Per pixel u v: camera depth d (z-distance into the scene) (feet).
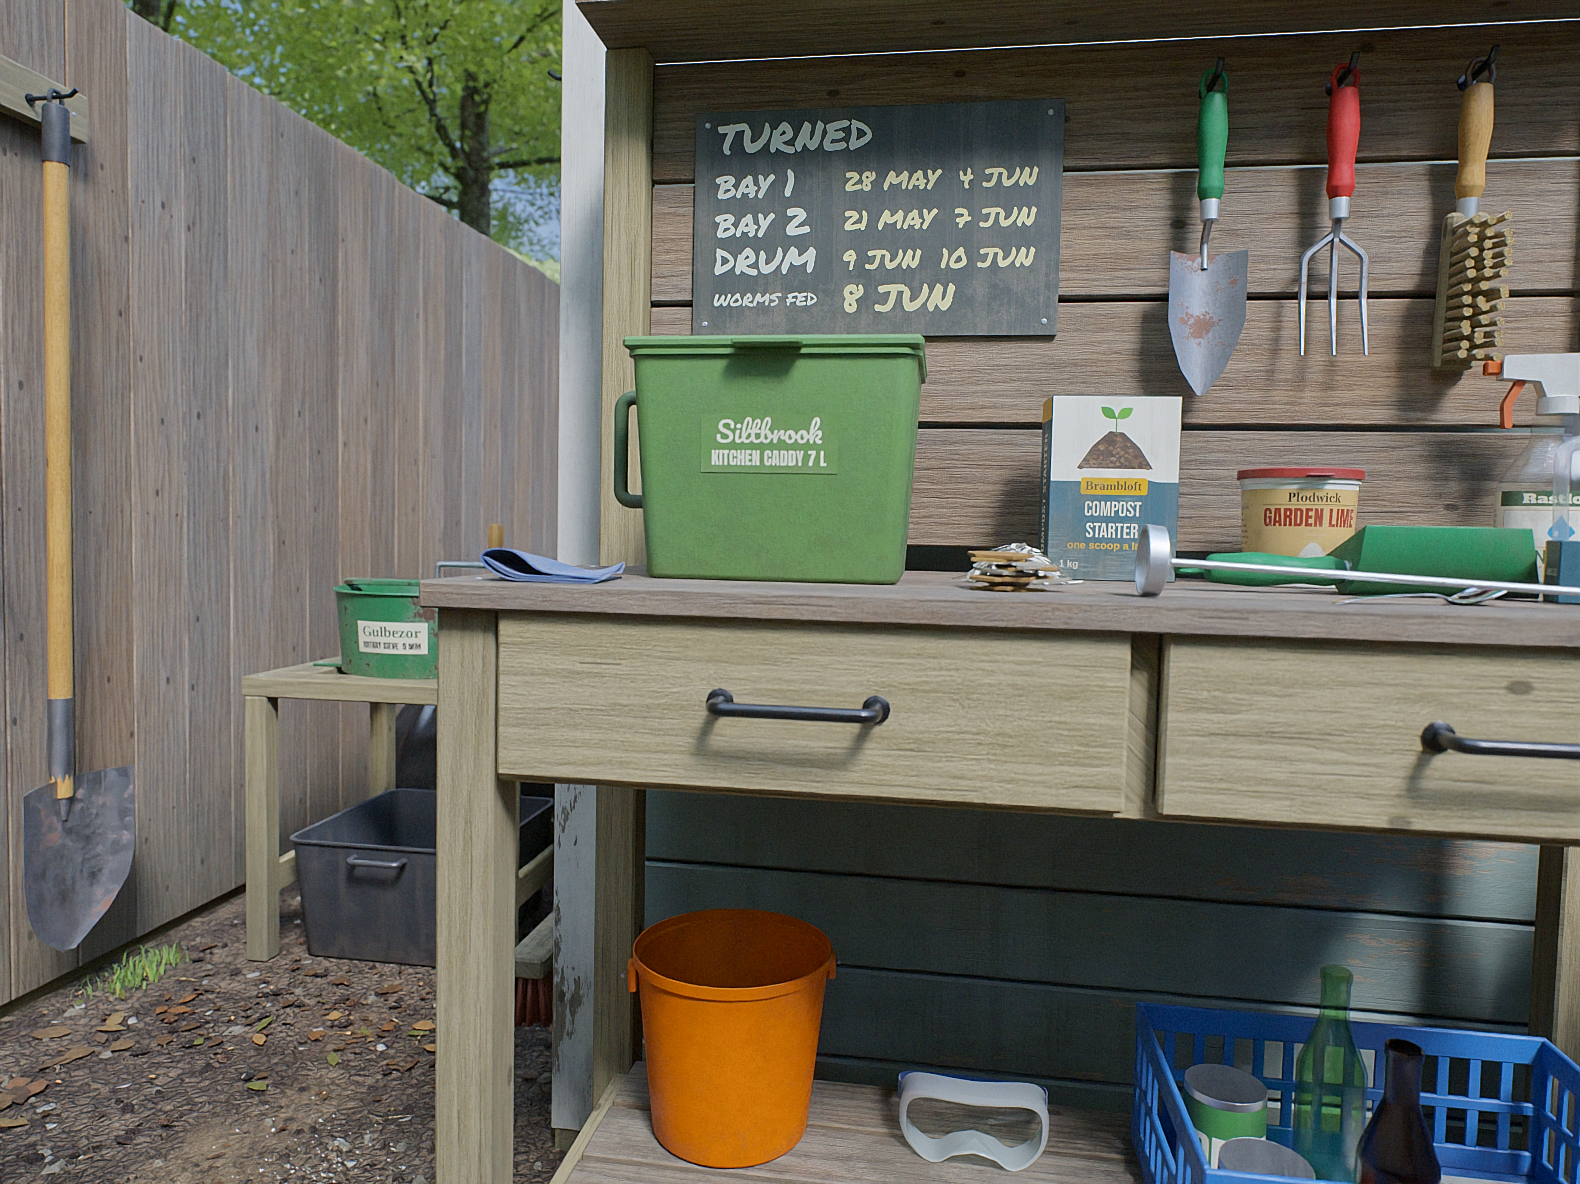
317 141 8.373
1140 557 2.731
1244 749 2.433
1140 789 2.538
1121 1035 4.334
